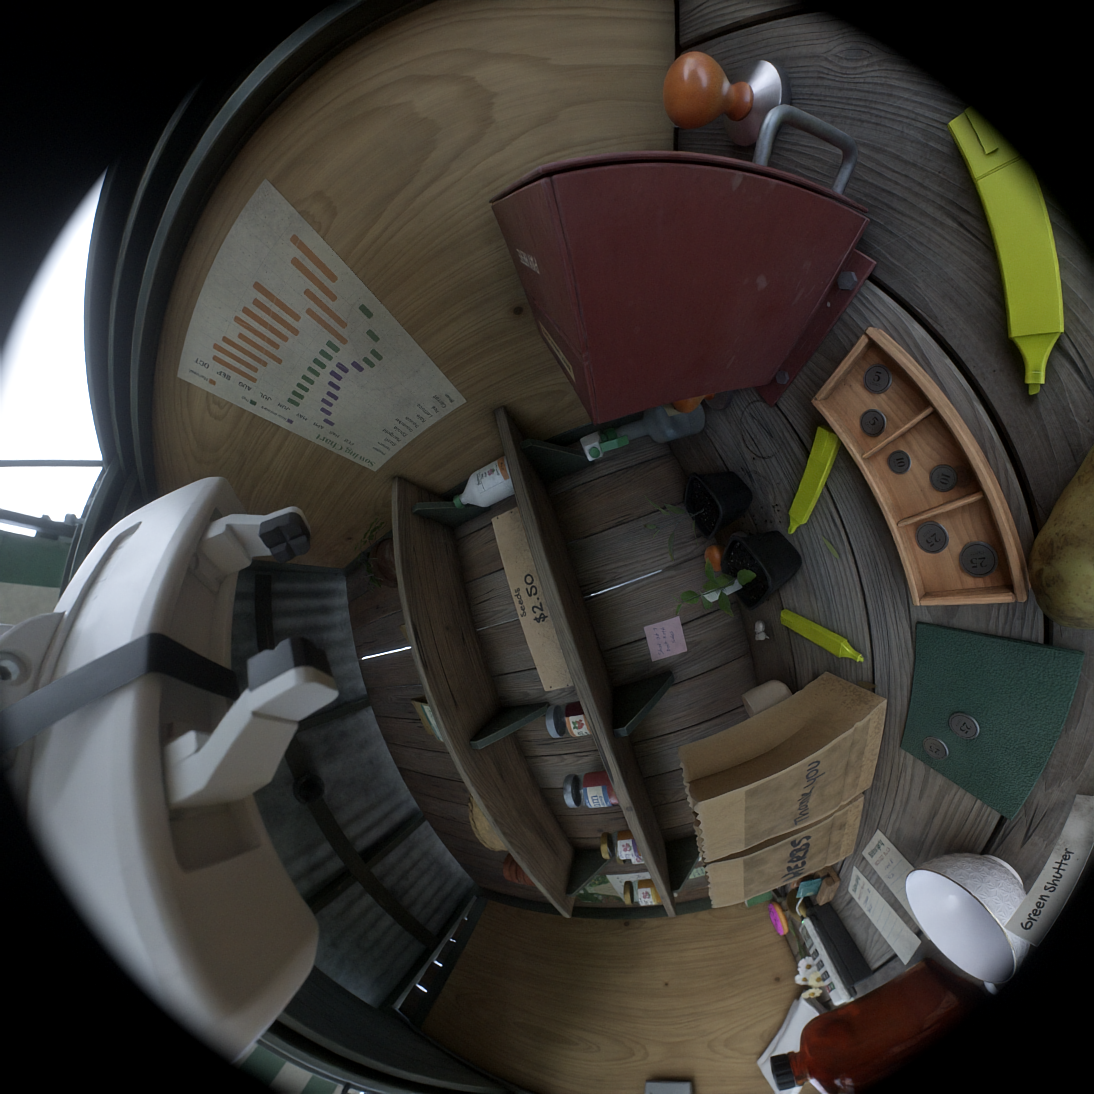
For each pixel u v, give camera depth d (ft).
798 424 0.421
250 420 0.314
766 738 0.470
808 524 0.534
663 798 1.135
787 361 0.330
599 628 1.438
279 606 1.359
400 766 1.714
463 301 0.469
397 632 1.848
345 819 0.869
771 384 0.432
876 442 0.201
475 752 1.029
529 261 0.237
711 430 0.900
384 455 1.022
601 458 1.572
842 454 0.316
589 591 1.481
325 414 0.578
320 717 1.277
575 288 0.194
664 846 0.956
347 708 1.623
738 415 0.670
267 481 0.598
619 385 0.421
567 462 1.443
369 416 0.742
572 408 1.278
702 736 1.168
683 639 1.305
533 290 0.353
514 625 1.570
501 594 1.620
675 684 1.282
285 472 0.653
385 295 0.316
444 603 1.384
